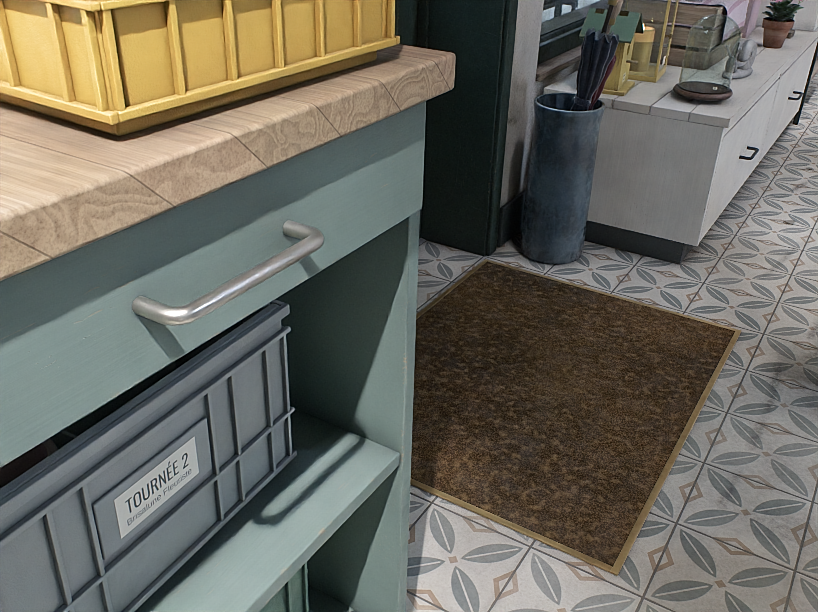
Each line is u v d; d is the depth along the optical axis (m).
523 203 2.580
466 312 2.151
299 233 0.630
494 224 2.424
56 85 0.524
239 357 0.825
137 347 0.538
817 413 1.813
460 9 2.177
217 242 0.576
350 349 0.975
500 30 2.142
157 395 0.721
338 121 0.637
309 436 1.024
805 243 2.604
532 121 2.493
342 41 0.671
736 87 2.499
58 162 0.481
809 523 1.514
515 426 1.732
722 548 1.452
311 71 0.661
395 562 1.095
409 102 0.722
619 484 1.583
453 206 2.442
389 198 0.766
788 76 3.055
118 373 0.530
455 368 1.918
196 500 0.823
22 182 0.452
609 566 1.401
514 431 1.717
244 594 0.808
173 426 0.760
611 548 1.437
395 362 0.945
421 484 1.564
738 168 2.650
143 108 0.515
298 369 1.039
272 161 0.582
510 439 1.692
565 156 2.255
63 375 0.492
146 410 0.711
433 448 1.659
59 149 0.501
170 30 0.520
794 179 3.115
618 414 1.781
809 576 1.404
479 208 2.397
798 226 2.722
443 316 2.130
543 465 1.624
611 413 1.784
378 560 1.113
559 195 2.310
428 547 1.430
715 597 1.357
